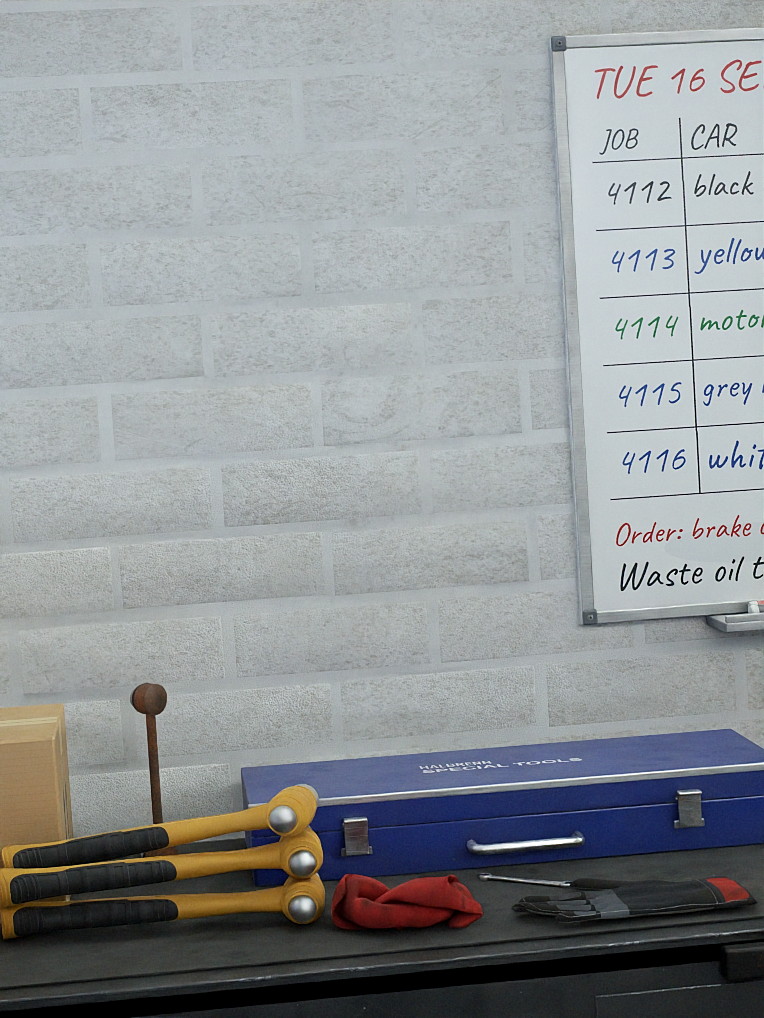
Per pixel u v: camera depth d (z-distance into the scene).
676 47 2.437
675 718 2.502
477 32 2.423
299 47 2.400
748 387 2.472
